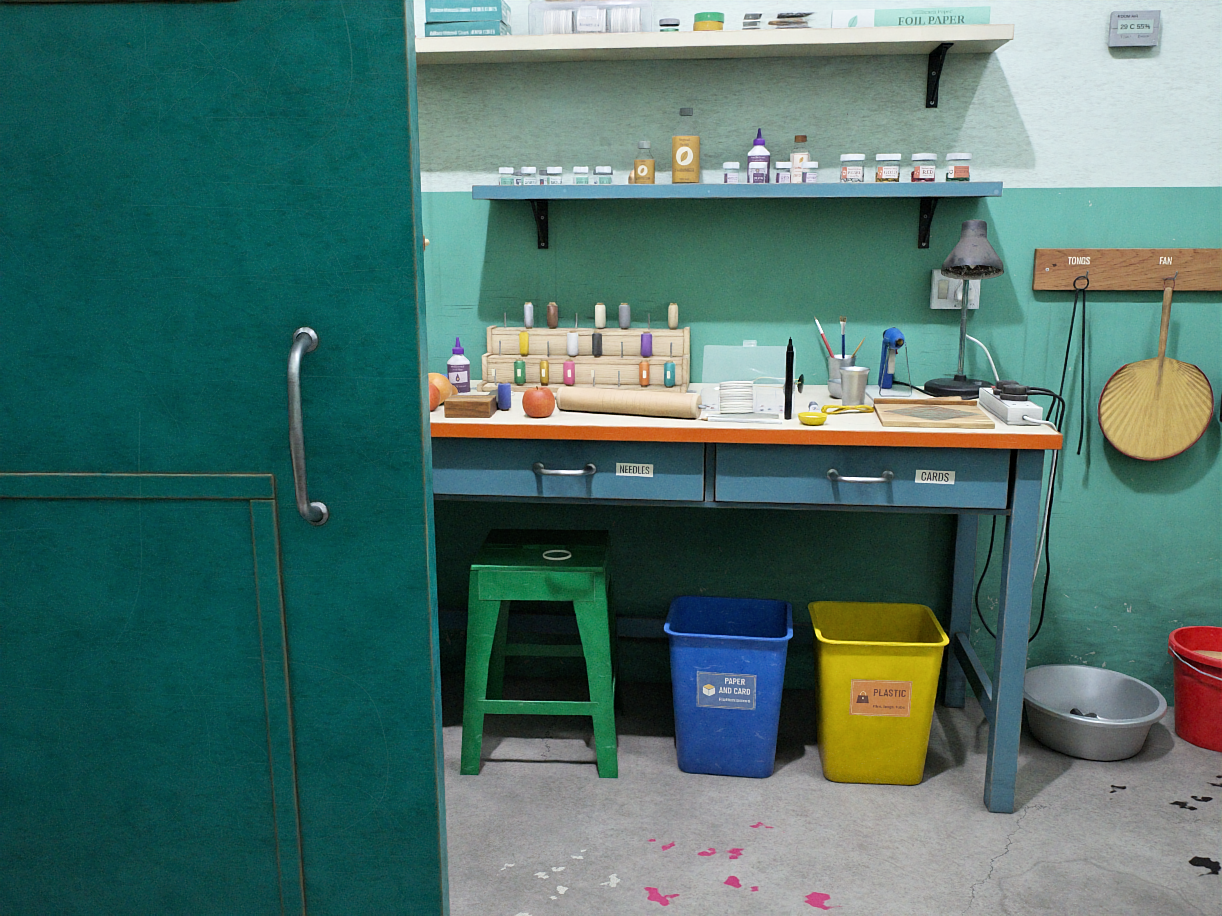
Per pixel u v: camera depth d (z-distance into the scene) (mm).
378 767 982
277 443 919
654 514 2611
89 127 867
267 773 987
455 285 2547
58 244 888
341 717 972
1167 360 2341
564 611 2693
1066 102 2305
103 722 981
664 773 2259
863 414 2111
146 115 863
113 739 984
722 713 2206
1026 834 2031
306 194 873
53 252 890
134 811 1000
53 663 970
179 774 990
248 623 955
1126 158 2315
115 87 860
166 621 957
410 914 1014
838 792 2182
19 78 860
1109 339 2399
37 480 929
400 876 1006
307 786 988
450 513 2672
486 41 2238
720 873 1912
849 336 2465
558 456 2054
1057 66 2292
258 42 849
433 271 2546
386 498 927
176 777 991
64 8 848
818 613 2345
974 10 2150
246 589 949
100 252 888
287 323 896
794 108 2373
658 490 2046
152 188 876
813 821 2077
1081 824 2064
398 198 871
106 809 1000
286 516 933
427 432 931
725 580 2626
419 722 971
